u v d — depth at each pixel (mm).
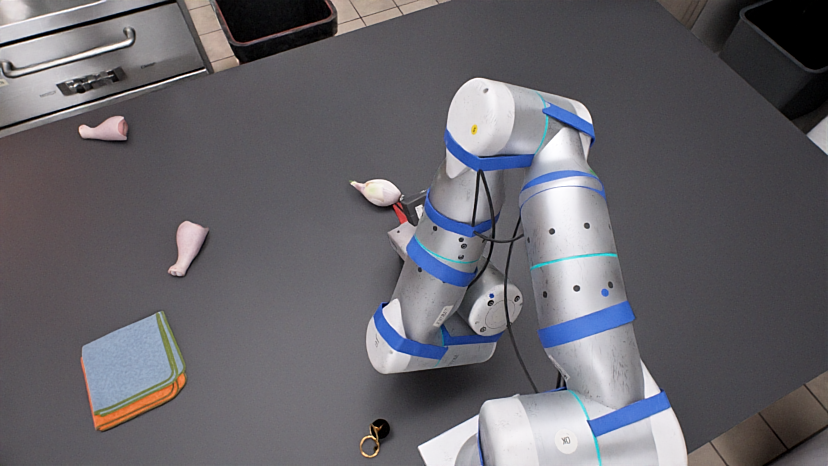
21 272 1087
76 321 1037
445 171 690
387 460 920
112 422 937
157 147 1256
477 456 736
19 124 1453
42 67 1301
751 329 1054
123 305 1055
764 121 1332
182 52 1493
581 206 600
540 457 522
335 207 1180
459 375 997
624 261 1125
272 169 1230
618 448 528
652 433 534
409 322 778
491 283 808
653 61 1434
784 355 1028
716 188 1225
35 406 956
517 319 1055
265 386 980
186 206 1175
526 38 1472
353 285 1086
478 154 629
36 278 1081
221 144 1264
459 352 847
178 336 1025
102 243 1124
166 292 1071
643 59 1437
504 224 1166
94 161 1232
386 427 918
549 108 646
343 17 2636
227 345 1018
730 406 978
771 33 2109
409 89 1367
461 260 727
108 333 1026
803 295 1093
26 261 1100
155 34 1416
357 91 1360
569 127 659
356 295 1075
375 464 917
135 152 1247
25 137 1263
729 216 1187
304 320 1046
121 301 1059
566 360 581
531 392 983
